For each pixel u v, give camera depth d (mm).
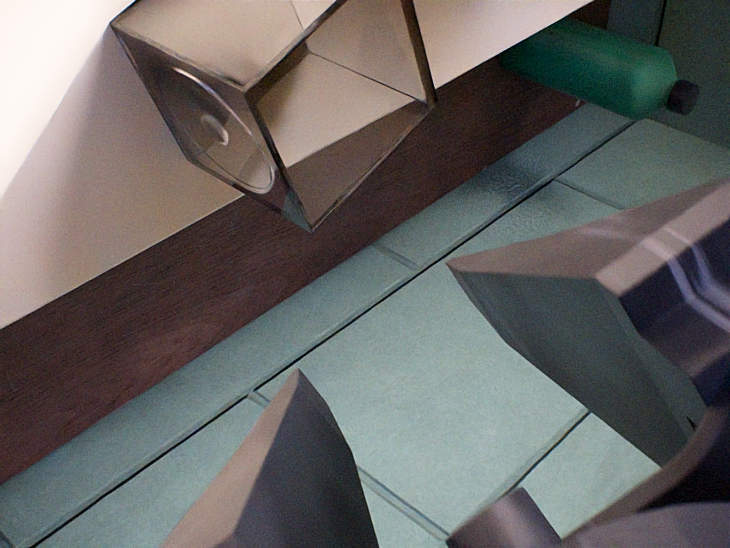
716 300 110
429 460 874
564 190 1198
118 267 820
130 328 862
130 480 861
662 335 111
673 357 107
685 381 107
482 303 175
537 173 1228
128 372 885
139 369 894
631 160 1248
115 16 364
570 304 131
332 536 147
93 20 358
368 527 165
